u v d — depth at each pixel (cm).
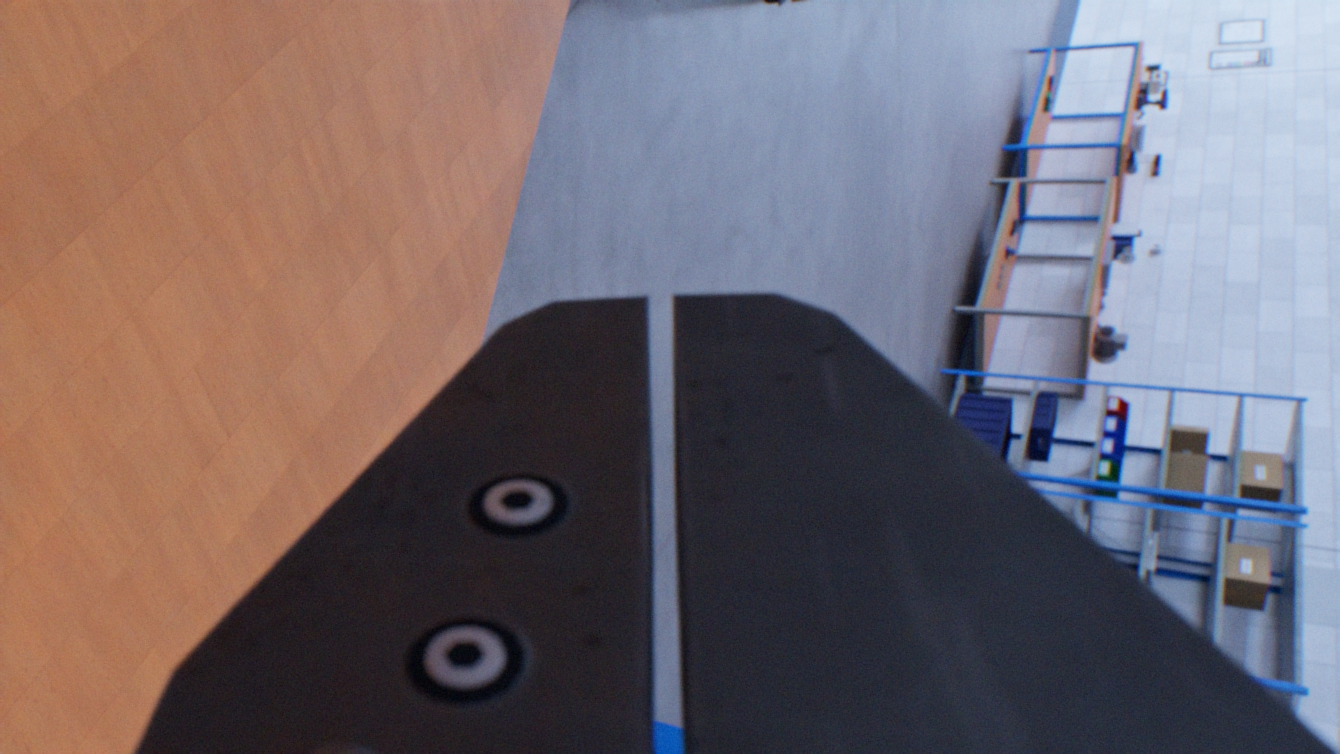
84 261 43.8
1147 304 885.9
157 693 49.6
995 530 8.1
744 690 7.3
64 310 43.3
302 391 56.0
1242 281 871.5
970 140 831.6
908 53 616.7
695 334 11.2
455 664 7.9
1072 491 779.4
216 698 8.1
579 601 8.3
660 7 324.0
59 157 42.4
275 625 8.7
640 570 8.4
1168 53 1127.5
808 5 447.8
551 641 8.0
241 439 52.5
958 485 8.6
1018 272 961.3
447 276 66.2
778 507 8.7
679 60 340.2
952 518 8.3
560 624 8.1
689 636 7.8
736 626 7.8
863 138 548.8
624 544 8.7
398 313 62.3
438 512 9.5
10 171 40.6
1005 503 8.4
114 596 46.9
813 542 8.3
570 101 282.4
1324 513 706.4
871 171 570.5
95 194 44.0
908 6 604.4
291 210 53.9
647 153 326.8
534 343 11.6
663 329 351.6
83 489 44.9
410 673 7.9
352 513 9.7
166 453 48.6
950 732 6.8
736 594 8.0
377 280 60.3
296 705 7.9
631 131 315.7
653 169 331.8
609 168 305.9
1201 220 935.9
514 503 9.3
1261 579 634.2
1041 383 861.0
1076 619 7.3
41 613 43.8
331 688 8.0
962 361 905.1
